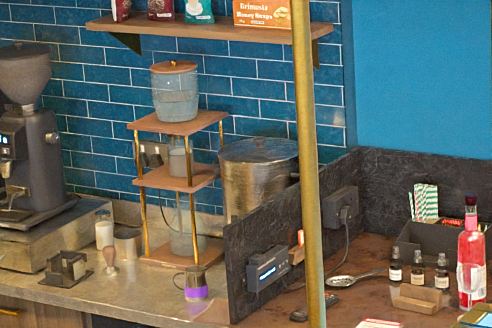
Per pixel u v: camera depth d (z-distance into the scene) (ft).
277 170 13.083
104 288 13.724
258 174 13.064
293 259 12.458
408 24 12.900
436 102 12.999
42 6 15.244
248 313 12.047
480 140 12.876
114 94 15.085
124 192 15.455
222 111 14.059
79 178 15.757
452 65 12.789
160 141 14.944
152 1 13.897
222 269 14.001
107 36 14.882
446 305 11.992
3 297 14.203
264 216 12.088
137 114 14.998
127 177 15.361
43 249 14.268
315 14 13.399
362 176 13.639
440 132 13.076
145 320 13.112
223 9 13.960
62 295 13.622
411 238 13.153
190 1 13.648
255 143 13.498
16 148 14.264
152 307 13.189
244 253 11.869
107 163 15.456
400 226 13.584
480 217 13.072
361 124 13.518
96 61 15.075
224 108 14.343
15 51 14.291
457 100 12.874
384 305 12.080
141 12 14.488
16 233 14.371
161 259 14.202
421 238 13.093
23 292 13.898
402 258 12.943
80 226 14.755
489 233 12.817
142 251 14.639
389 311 11.950
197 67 14.364
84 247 14.870
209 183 13.890
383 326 11.627
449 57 12.779
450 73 12.825
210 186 14.768
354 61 13.338
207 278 13.797
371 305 12.098
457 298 12.120
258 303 12.177
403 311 11.931
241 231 11.783
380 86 13.270
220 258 14.229
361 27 13.179
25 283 13.990
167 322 12.968
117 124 15.197
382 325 11.647
